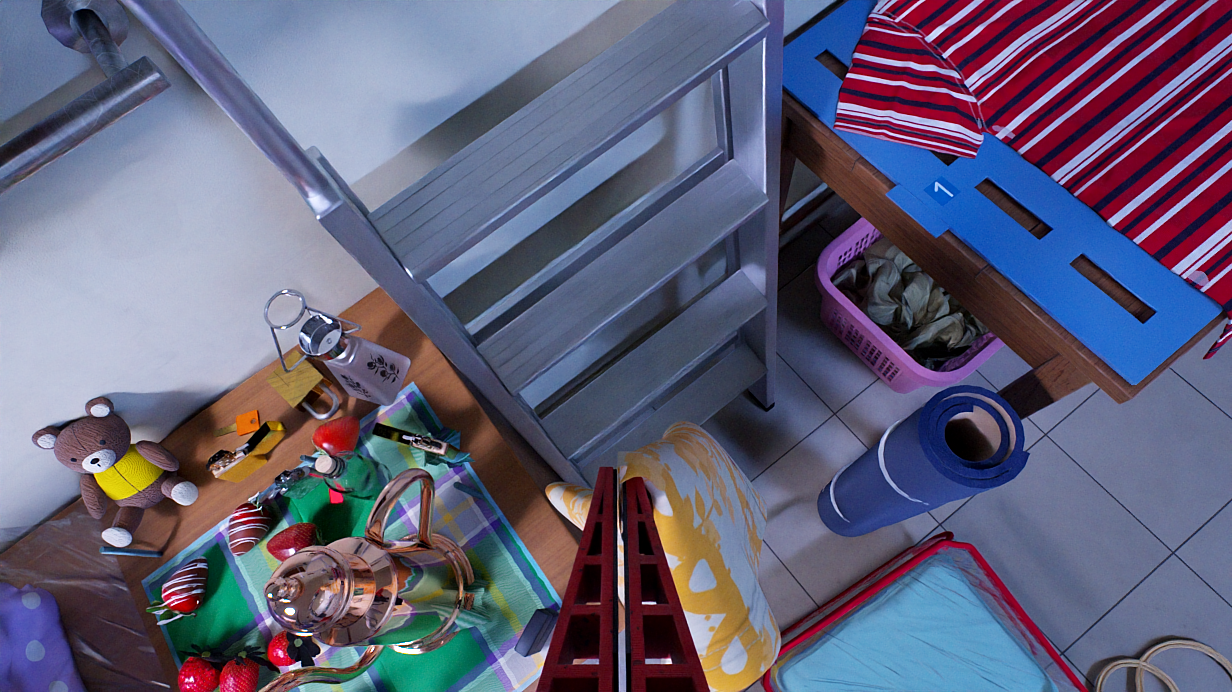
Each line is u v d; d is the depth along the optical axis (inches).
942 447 29.79
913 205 30.59
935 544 45.27
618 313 30.92
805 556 52.88
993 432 30.39
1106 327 27.63
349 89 21.65
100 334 22.82
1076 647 48.50
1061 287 28.44
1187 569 49.29
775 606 51.93
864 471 39.07
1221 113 29.97
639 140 34.22
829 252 51.20
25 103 16.40
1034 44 32.08
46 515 27.92
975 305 33.51
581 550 6.16
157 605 24.48
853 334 54.28
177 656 24.98
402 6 20.62
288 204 23.59
